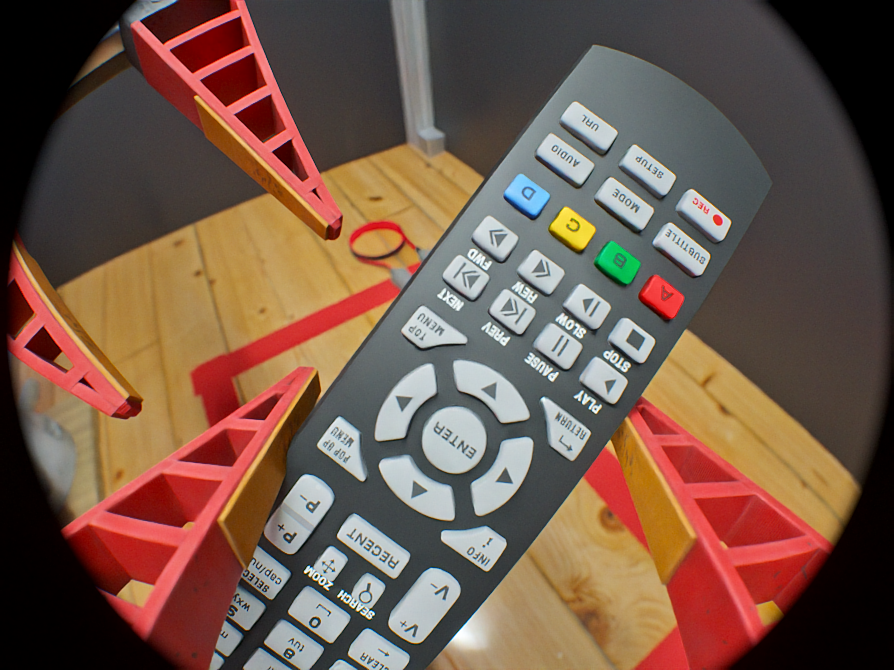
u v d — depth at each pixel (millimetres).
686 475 76
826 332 292
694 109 82
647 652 246
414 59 608
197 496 65
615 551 295
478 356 80
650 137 82
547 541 304
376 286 499
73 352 63
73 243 514
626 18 320
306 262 536
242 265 539
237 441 76
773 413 359
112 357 443
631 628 258
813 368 314
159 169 532
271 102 94
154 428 380
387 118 692
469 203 83
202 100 85
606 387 78
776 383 355
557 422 78
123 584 56
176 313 486
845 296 266
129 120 468
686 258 79
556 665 247
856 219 236
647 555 291
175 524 66
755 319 350
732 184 82
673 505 61
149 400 402
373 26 574
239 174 608
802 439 339
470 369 79
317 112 616
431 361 80
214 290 510
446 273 79
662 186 80
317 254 546
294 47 533
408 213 598
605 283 81
